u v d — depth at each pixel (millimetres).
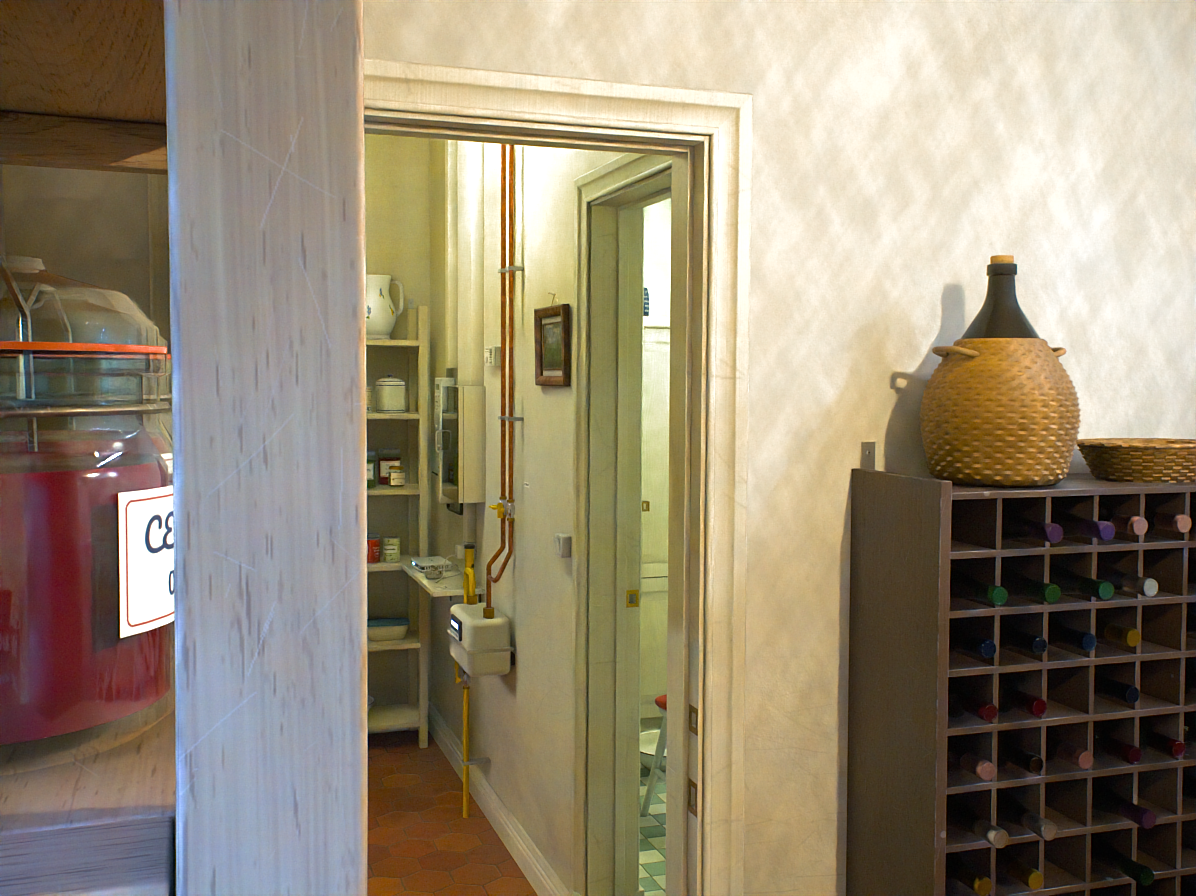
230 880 221
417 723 5191
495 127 1982
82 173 1766
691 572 2164
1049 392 2019
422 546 5156
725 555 2132
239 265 215
